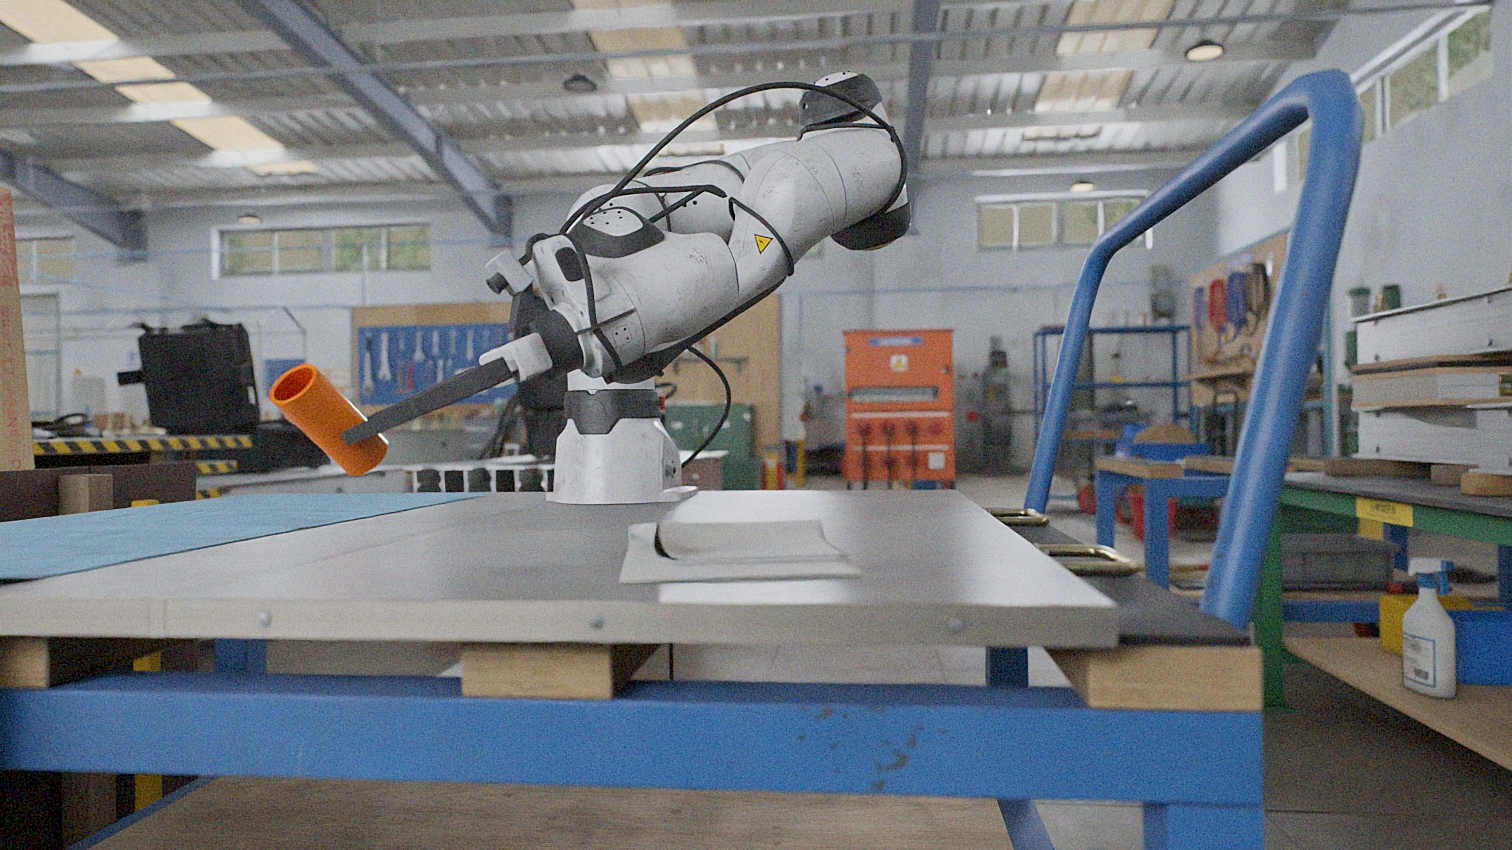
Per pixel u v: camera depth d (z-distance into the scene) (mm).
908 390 6327
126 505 1427
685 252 912
